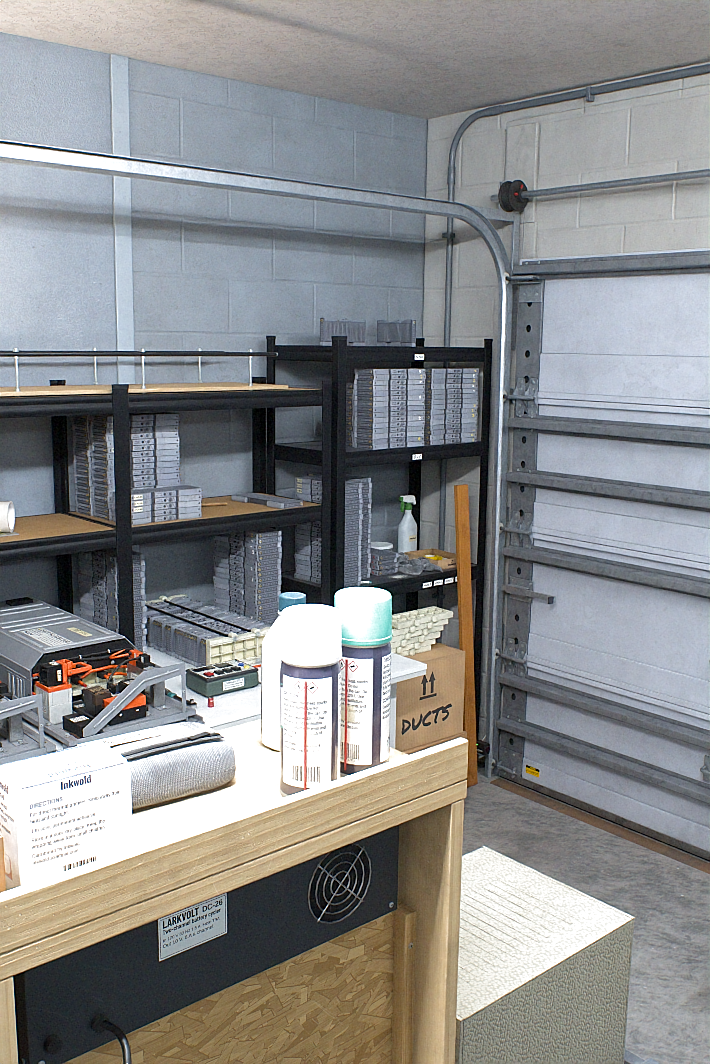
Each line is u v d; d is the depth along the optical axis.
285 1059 1.115
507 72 3.669
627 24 3.094
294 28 3.184
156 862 0.887
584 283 3.891
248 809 1.062
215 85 3.765
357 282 4.333
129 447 3.201
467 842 3.880
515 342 4.206
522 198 4.008
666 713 3.828
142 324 3.712
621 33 3.185
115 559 3.403
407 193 4.443
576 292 3.922
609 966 1.543
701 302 3.545
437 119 4.413
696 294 3.556
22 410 2.967
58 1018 0.899
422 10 2.995
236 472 4.069
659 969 3.093
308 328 4.199
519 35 3.225
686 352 3.607
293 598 1.197
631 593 3.887
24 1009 0.878
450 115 4.359
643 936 3.268
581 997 1.505
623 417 3.825
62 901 0.832
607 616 3.979
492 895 1.629
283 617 1.061
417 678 3.783
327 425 3.703
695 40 3.243
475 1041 1.351
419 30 3.189
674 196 3.637
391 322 4.255
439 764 1.109
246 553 3.713
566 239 3.993
